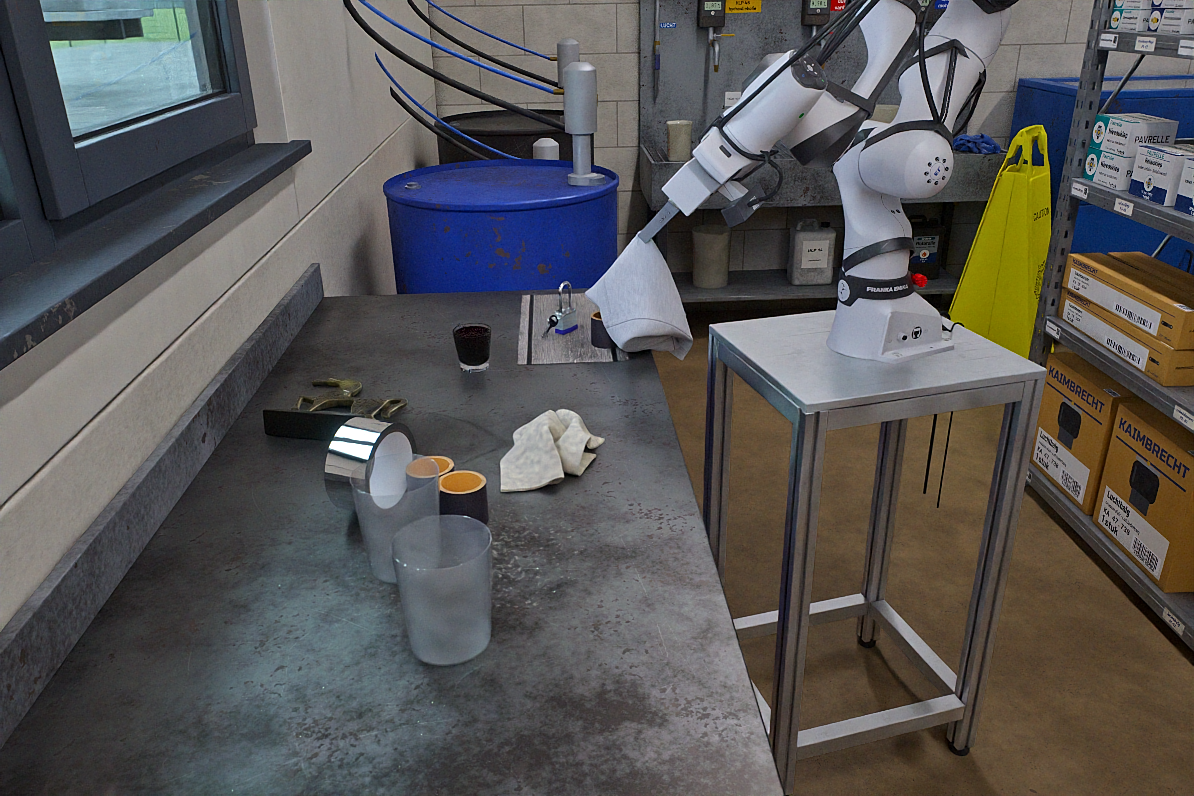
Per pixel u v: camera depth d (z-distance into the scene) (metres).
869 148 1.495
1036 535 2.642
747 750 0.734
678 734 0.751
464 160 3.182
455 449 1.225
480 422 1.301
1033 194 3.436
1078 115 2.483
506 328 1.661
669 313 1.486
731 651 0.844
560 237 2.107
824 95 1.348
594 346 1.564
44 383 0.878
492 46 3.970
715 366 1.783
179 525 1.061
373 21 2.640
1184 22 2.098
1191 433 2.224
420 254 2.142
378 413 1.334
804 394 1.474
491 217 2.045
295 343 1.608
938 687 1.921
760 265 4.431
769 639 2.241
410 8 3.384
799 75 1.248
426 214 2.085
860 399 1.466
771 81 1.242
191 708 0.788
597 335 1.550
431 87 3.914
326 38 2.064
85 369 0.955
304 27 1.878
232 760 0.734
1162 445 2.223
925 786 1.823
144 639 0.874
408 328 1.669
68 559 0.875
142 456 1.078
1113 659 2.155
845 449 3.150
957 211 4.377
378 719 0.772
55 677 0.827
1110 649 2.187
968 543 2.610
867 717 1.808
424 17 3.338
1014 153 3.435
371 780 0.713
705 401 3.534
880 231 1.537
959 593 2.397
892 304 1.580
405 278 2.221
